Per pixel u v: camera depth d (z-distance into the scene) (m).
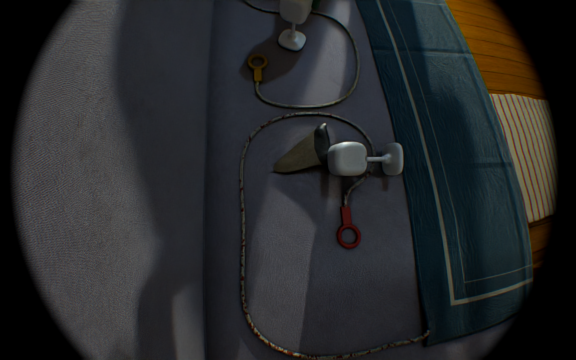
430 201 0.422
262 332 0.352
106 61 0.181
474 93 0.500
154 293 0.222
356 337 0.355
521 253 0.400
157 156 0.257
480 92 0.502
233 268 0.378
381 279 0.382
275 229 0.397
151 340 0.203
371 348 0.350
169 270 0.257
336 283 0.378
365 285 0.378
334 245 0.393
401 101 0.481
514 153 0.984
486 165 0.449
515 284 0.382
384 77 0.495
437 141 0.459
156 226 0.242
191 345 0.282
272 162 0.430
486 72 1.121
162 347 0.218
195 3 0.396
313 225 0.401
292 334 0.353
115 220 0.181
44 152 0.123
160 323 0.223
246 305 0.363
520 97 1.080
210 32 0.485
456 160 0.449
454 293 0.377
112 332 0.157
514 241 0.407
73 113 0.147
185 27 0.352
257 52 0.501
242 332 0.351
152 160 0.246
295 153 0.423
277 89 0.476
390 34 0.535
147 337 0.198
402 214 0.413
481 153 0.456
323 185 0.421
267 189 0.415
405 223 0.409
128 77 0.211
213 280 0.371
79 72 0.151
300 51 0.507
